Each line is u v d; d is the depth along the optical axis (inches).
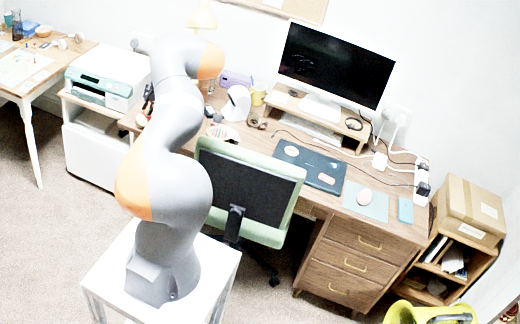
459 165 76.28
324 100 74.22
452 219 69.44
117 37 86.71
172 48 42.72
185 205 37.01
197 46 43.64
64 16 87.51
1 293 69.20
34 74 74.86
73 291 74.17
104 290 45.40
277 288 84.42
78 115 87.34
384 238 63.14
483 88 64.44
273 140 71.13
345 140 75.40
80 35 84.26
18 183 89.80
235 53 79.77
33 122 106.17
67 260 78.74
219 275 50.24
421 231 62.19
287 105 72.63
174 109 39.87
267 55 77.64
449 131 72.77
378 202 64.89
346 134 70.68
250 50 78.21
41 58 79.43
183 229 39.58
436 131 73.97
